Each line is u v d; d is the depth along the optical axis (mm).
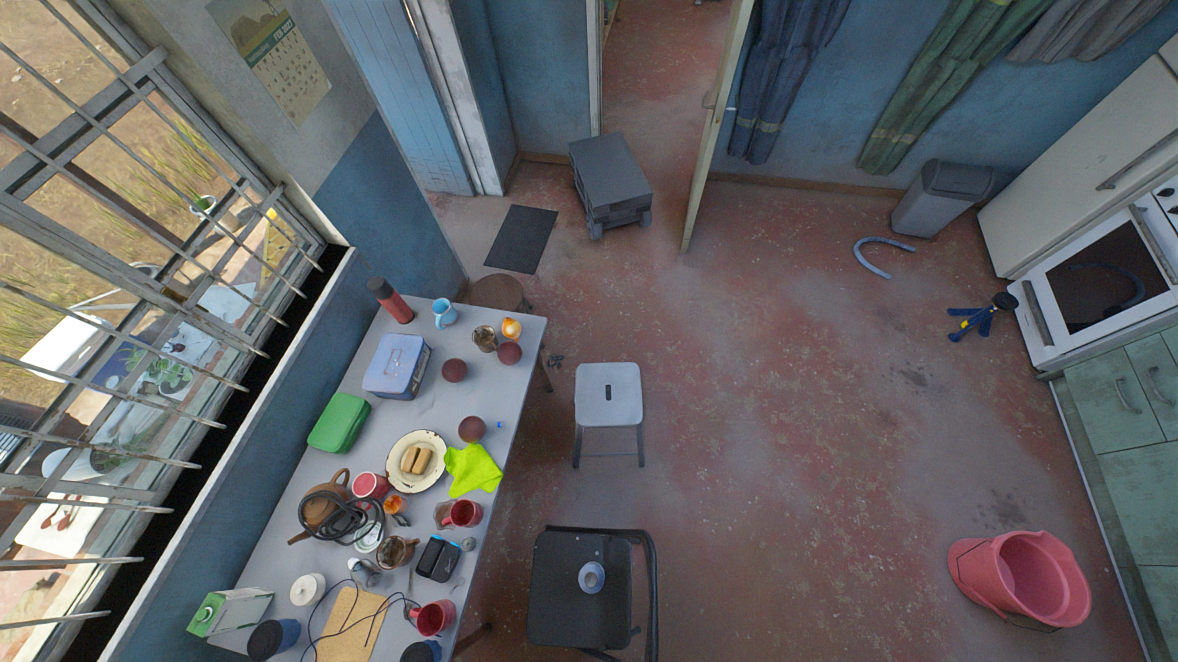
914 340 2407
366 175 1663
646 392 2326
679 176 3153
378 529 1348
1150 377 1729
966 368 2310
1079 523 1921
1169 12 1846
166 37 971
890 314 2497
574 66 2596
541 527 2015
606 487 2091
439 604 1169
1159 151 1800
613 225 2743
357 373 1637
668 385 2340
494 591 1894
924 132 2496
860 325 2470
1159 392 1723
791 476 2077
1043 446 2092
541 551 1565
